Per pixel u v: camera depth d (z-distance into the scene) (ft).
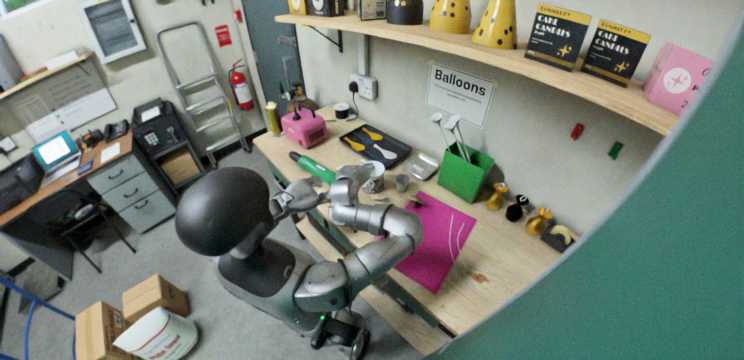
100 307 2.633
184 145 6.453
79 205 3.976
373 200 2.629
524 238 2.220
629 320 0.173
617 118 1.466
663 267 0.167
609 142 1.585
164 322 2.834
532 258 2.043
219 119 6.786
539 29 1.124
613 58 1.015
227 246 0.857
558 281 0.463
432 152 3.195
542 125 1.973
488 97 2.242
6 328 2.312
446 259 2.076
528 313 0.492
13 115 2.735
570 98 1.684
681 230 0.165
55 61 2.778
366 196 2.673
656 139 1.292
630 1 1.056
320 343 3.693
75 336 2.236
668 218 0.197
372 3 2.010
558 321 0.327
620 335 0.171
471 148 2.517
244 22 5.741
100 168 3.751
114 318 2.798
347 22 2.029
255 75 6.982
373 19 2.115
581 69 1.173
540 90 1.843
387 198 2.635
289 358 3.516
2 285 2.751
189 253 4.939
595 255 0.361
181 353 3.100
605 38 0.998
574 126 1.758
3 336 2.152
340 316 2.234
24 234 2.894
